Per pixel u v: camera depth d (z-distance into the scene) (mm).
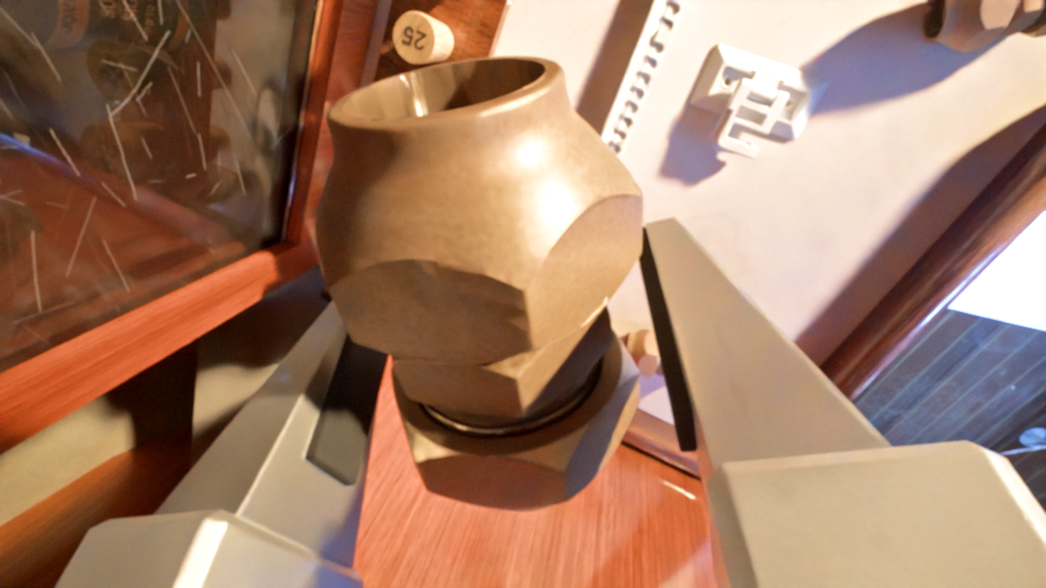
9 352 249
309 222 389
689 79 317
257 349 544
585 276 52
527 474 65
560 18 319
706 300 55
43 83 394
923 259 326
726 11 297
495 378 58
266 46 338
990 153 296
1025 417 1236
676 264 62
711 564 347
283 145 363
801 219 337
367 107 58
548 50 329
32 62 388
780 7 290
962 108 290
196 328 313
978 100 286
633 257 59
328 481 67
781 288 360
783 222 340
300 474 62
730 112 308
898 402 1297
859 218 328
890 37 284
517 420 65
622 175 54
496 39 274
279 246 378
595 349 66
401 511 293
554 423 69
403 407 74
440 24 260
